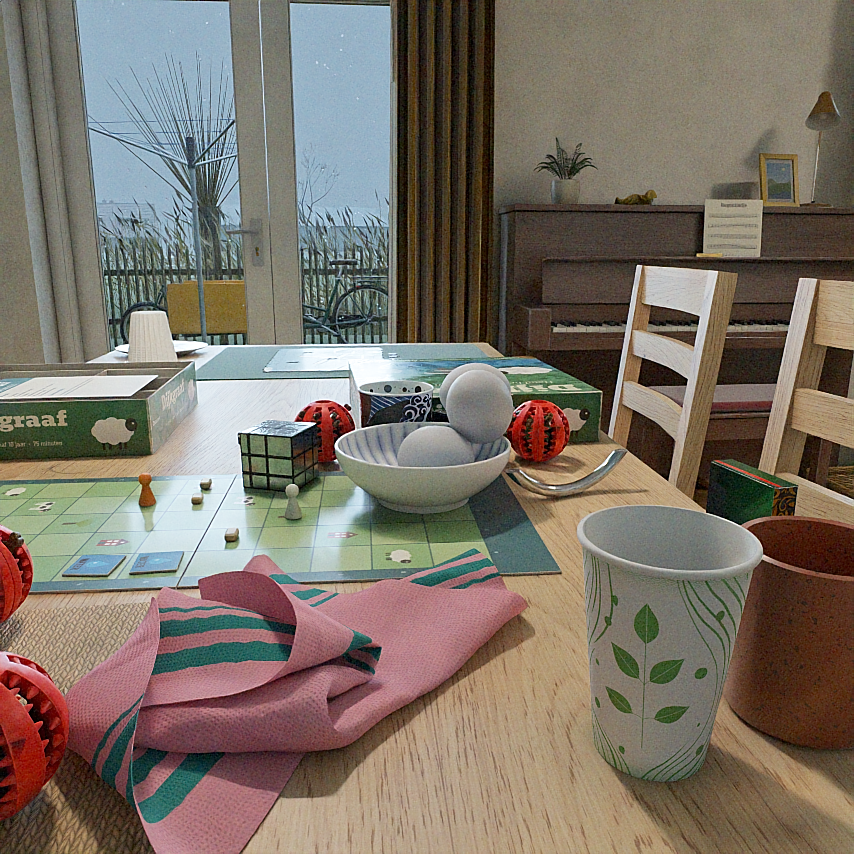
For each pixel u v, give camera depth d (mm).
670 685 306
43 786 316
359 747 348
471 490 629
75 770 326
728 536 338
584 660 422
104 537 593
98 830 292
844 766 334
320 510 656
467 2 2498
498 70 2792
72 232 2994
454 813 307
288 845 290
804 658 333
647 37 2813
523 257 2659
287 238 3081
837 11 2854
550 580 524
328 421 778
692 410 1194
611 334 2484
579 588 511
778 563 334
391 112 2655
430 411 780
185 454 841
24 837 288
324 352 1622
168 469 784
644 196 2763
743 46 2854
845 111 2954
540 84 2819
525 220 2627
